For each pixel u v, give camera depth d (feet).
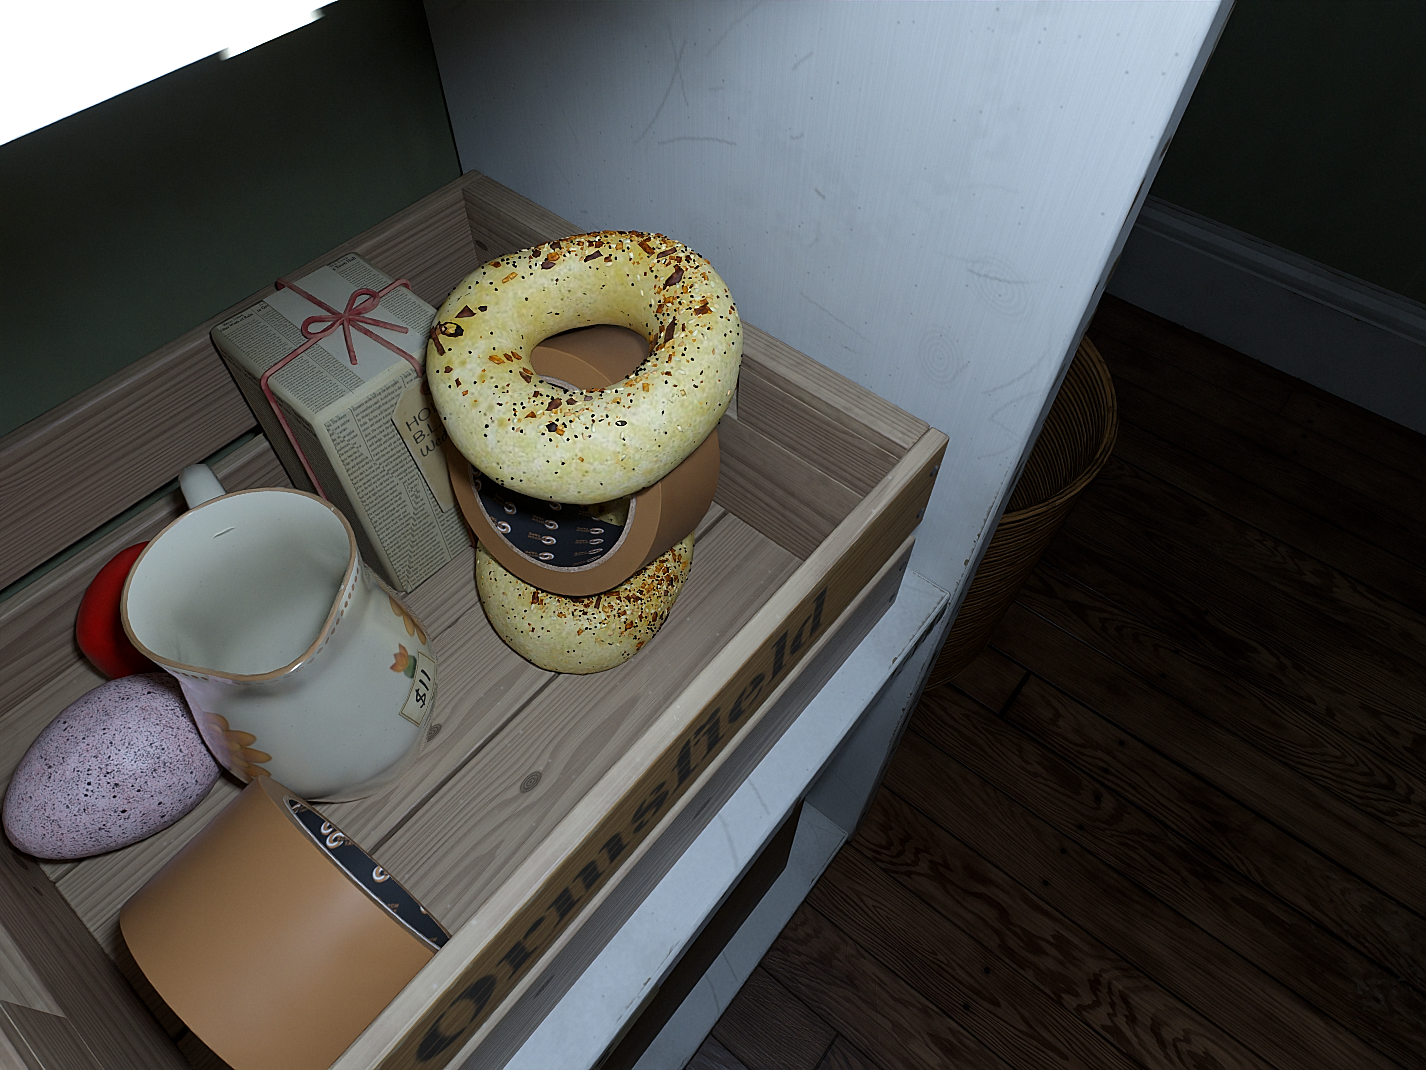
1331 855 2.760
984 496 1.274
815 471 1.279
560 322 1.067
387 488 1.237
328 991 0.807
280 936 0.806
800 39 0.997
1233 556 3.407
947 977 2.543
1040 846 2.761
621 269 1.022
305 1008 0.798
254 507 1.031
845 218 1.116
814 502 1.329
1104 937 2.612
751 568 1.441
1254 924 2.639
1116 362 4.013
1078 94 0.847
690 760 0.981
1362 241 3.519
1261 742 2.971
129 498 1.256
